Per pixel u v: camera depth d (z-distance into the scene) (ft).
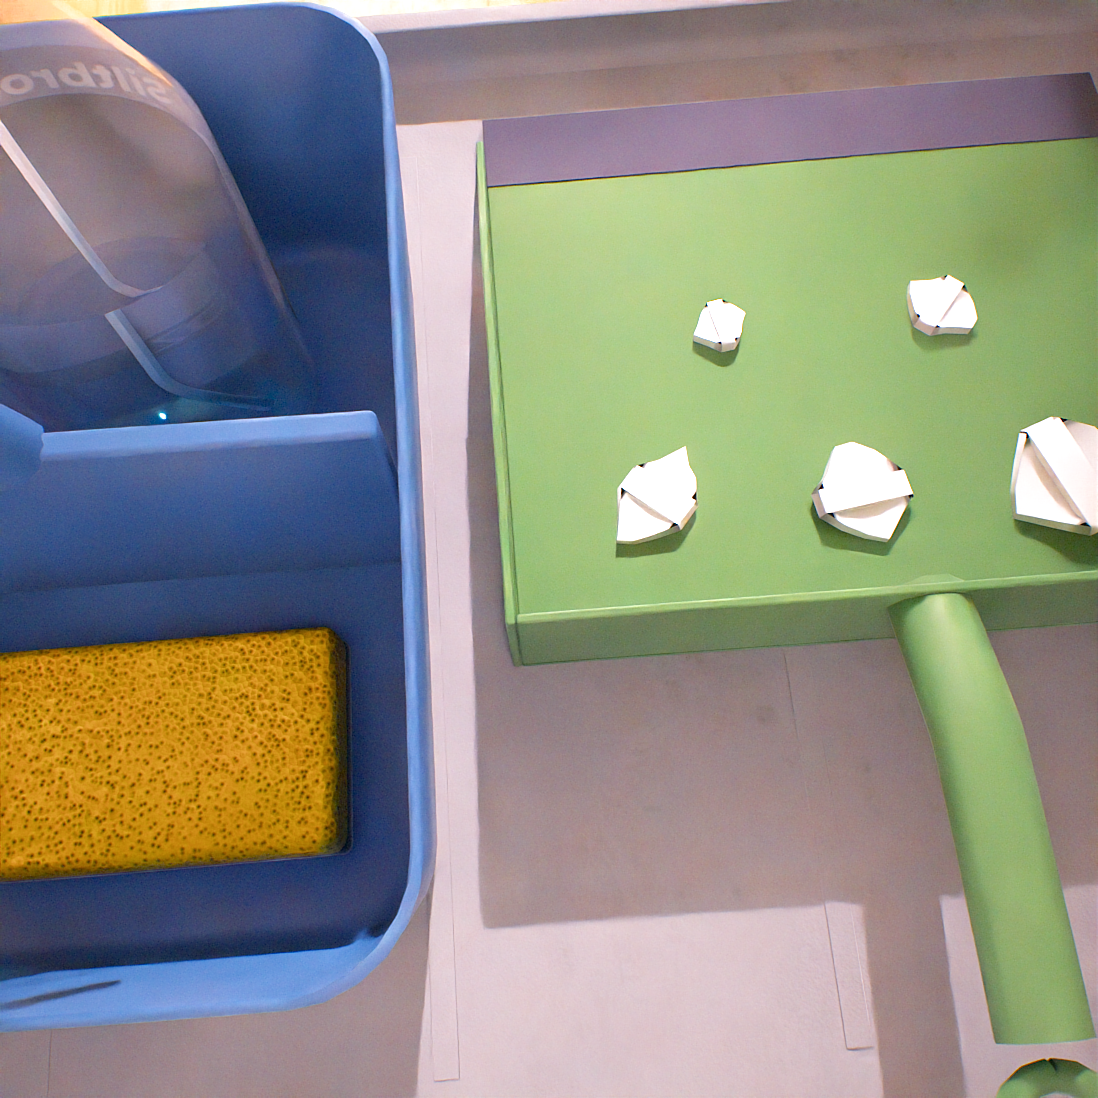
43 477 0.919
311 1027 1.078
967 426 1.249
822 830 1.122
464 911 1.108
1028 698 1.162
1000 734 0.913
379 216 1.257
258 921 1.098
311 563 1.191
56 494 0.956
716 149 1.380
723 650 1.179
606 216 1.352
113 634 1.198
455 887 1.116
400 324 0.918
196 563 1.162
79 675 1.083
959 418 1.253
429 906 1.108
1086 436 1.223
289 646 1.087
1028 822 0.886
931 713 0.955
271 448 0.894
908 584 1.021
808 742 1.151
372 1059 1.067
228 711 1.068
